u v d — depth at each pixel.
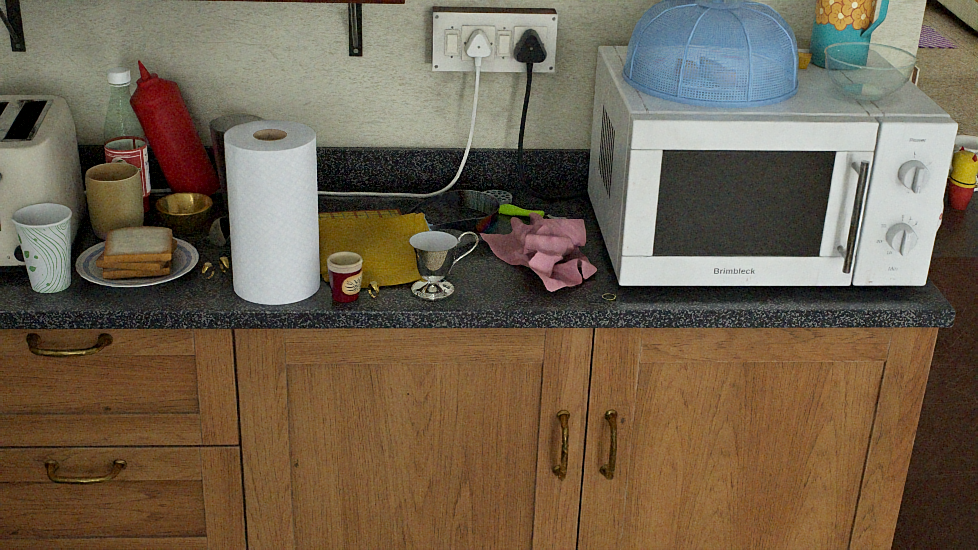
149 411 1.880
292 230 1.752
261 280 1.776
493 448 1.950
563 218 2.082
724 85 1.862
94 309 1.762
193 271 1.877
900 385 1.938
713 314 1.826
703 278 1.854
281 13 2.056
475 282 1.877
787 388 1.936
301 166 1.723
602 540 2.033
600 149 2.021
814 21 1.982
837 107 1.811
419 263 1.799
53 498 1.937
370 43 2.088
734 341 1.884
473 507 1.997
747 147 1.767
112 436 1.885
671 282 1.854
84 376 1.846
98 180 1.976
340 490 1.966
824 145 1.773
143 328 1.776
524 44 2.035
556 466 1.960
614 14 2.094
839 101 1.836
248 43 2.075
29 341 1.790
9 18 2.027
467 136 2.172
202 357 1.836
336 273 1.777
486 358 1.868
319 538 2.004
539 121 2.168
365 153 2.156
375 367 1.872
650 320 1.823
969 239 2.436
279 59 2.090
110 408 1.873
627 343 1.873
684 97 1.802
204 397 1.866
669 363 1.902
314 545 2.009
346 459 1.941
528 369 1.891
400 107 2.141
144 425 1.881
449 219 2.078
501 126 2.168
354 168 2.167
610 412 1.920
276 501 1.957
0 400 1.854
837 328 1.886
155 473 1.920
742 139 1.761
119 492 1.940
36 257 1.768
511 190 2.198
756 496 2.024
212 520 1.965
